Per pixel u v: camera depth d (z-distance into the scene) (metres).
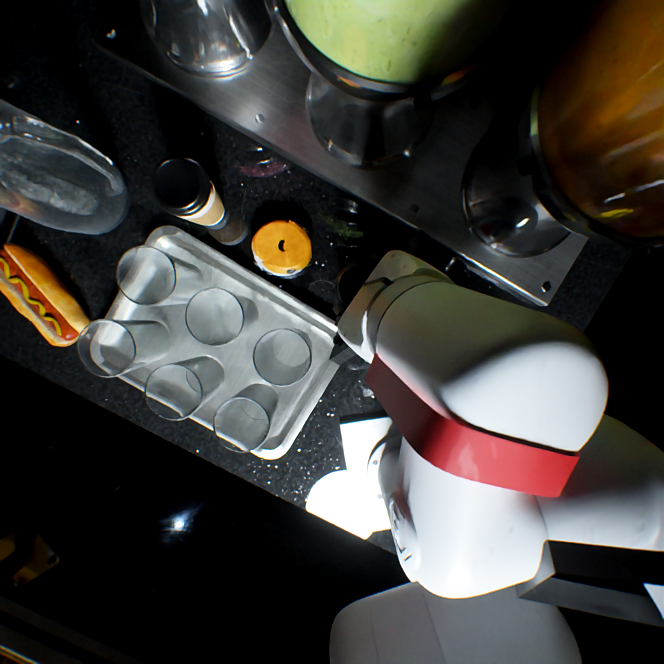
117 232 0.483
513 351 0.121
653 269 1.408
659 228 0.254
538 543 0.151
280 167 0.479
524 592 0.169
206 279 0.489
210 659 1.552
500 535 0.148
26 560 1.411
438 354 0.143
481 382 0.123
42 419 1.417
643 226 0.257
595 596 0.180
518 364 0.121
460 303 0.162
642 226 0.257
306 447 0.522
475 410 0.125
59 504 1.458
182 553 1.494
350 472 0.516
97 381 0.504
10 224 0.478
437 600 0.243
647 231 0.264
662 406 1.472
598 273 0.504
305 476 0.527
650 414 1.475
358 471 0.516
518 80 0.473
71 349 0.499
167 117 0.468
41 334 0.495
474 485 0.139
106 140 0.470
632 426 1.479
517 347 0.122
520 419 0.127
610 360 1.445
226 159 0.476
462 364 0.128
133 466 1.447
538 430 0.130
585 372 0.126
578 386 0.127
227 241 0.488
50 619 1.513
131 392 0.507
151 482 1.456
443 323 0.154
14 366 1.391
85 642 1.529
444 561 0.152
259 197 0.482
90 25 0.454
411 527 0.165
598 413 0.134
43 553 1.445
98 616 1.517
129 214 0.481
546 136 0.263
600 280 0.505
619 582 1.557
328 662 1.567
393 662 0.221
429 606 0.241
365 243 0.492
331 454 0.524
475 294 0.172
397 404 0.166
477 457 0.128
